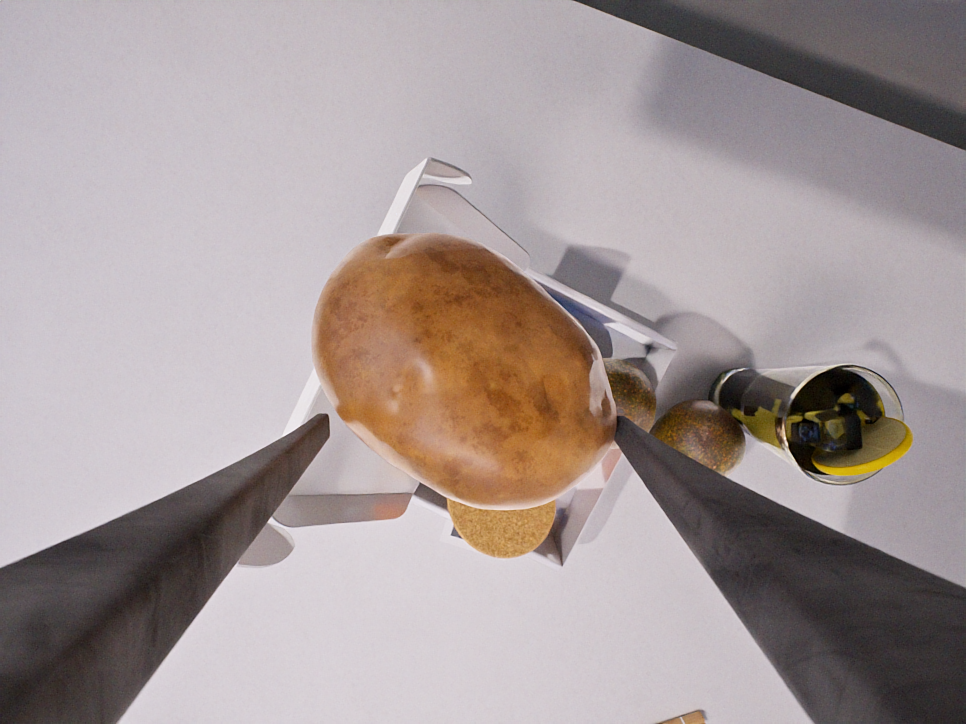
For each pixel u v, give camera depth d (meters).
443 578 0.496
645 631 0.503
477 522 0.423
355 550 0.492
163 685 0.500
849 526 0.498
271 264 0.470
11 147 0.458
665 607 0.502
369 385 0.137
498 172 0.466
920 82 0.575
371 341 0.136
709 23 0.593
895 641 0.060
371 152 0.463
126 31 0.452
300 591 0.495
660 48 0.460
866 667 0.059
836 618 0.065
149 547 0.079
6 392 0.475
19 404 0.476
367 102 0.460
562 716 0.509
